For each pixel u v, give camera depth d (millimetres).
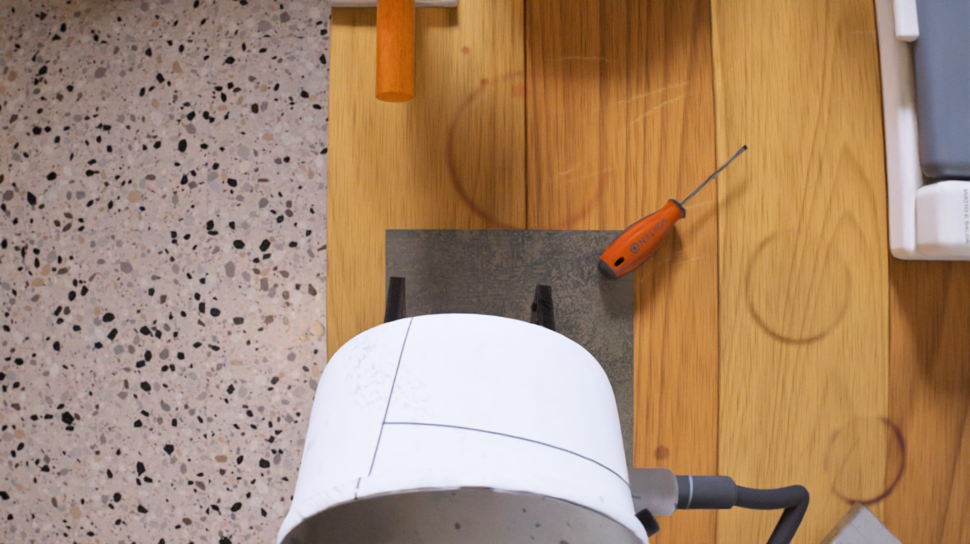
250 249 1363
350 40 506
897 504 526
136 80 1355
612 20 519
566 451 138
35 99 1340
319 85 1378
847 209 527
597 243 512
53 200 1339
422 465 129
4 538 1317
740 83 524
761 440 519
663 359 516
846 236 527
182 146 1358
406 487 114
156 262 1351
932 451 528
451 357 150
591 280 511
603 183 516
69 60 1346
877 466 525
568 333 510
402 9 413
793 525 159
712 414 517
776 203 524
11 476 1321
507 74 513
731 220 521
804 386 522
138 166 1352
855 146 529
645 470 157
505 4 514
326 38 1381
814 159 527
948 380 530
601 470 140
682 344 517
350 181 504
